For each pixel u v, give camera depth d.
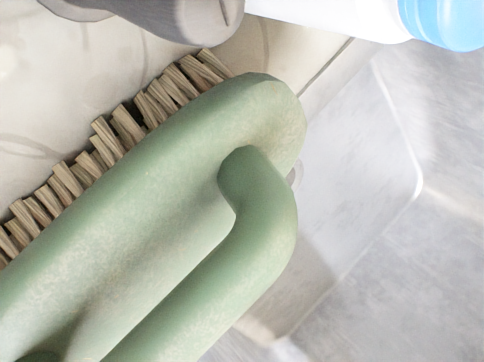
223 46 0.232
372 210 0.728
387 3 0.151
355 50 0.275
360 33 0.165
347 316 0.728
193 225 0.205
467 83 0.502
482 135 0.557
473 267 0.687
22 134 0.201
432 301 0.689
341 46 0.272
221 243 0.179
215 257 0.174
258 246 0.171
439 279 0.699
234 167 0.194
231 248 0.173
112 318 0.204
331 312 0.741
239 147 0.200
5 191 0.207
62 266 0.181
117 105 0.217
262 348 0.721
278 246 0.173
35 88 0.196
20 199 0.211
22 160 0.206
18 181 0.208
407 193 0.758
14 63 0.188
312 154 0.608
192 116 0.191
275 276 0.177
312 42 0.260
